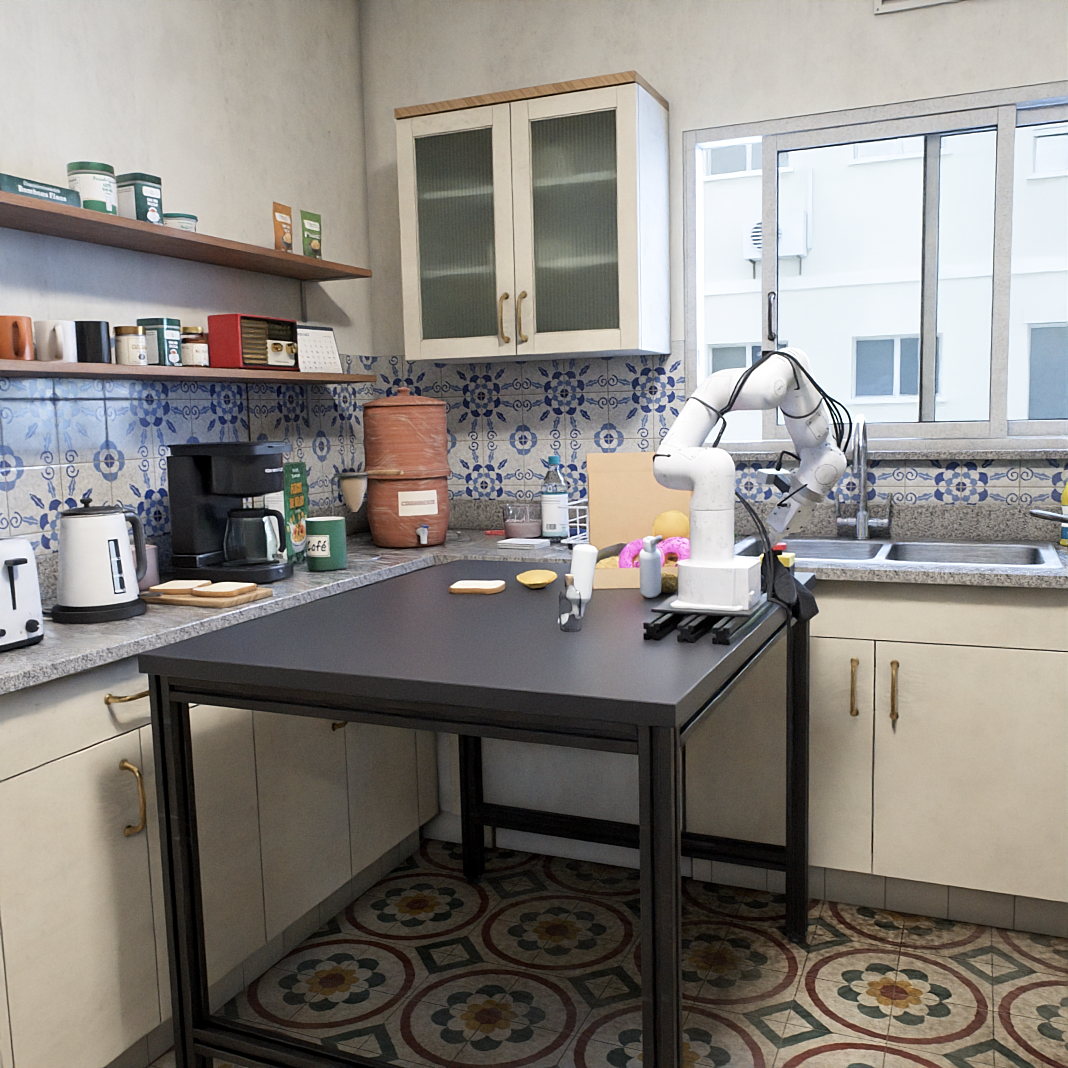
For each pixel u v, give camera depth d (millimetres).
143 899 1985
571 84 2908
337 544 2670
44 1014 1778
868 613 2529
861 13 2904
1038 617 2382
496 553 2925
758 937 2549
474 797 2838
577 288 3305
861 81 2925
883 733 2550
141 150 2619
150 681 1786
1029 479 2878
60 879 1803
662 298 3127
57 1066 1806
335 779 2576
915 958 2434
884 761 2557
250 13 2993
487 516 3526
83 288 2461
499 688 1497
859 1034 2147
